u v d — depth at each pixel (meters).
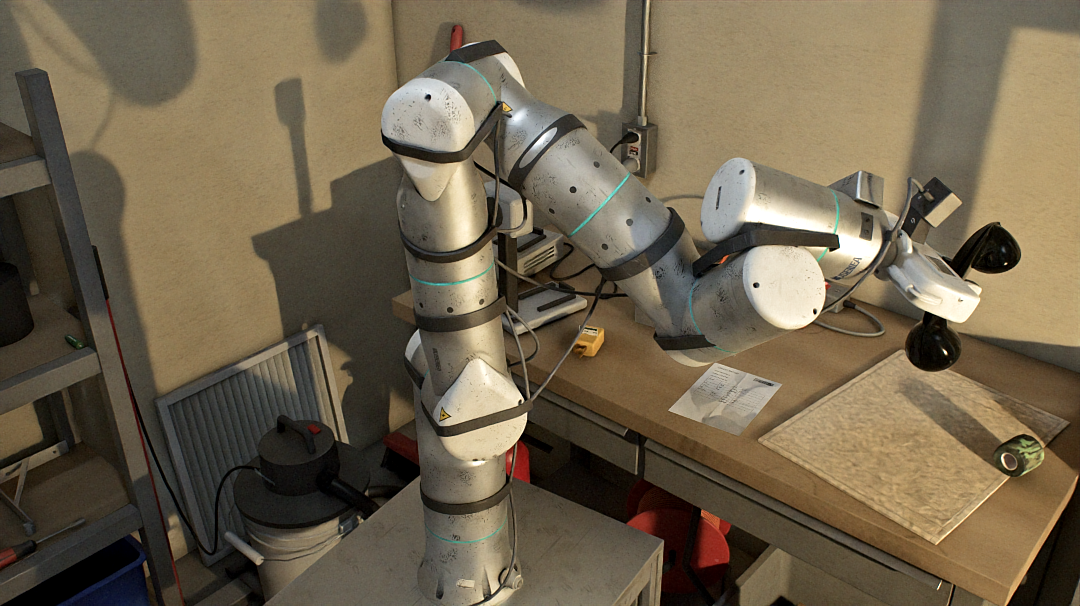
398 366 2.973
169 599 2.105
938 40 1.632
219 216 2.323
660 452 1.583
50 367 1.748
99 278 1.750
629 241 1.068
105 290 1.882
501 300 1.177
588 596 1.450
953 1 1.593
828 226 1.041
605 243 1.075
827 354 1.731
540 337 1.790
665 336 1.142
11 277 1.801
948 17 1.608
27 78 1.550
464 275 1.119
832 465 1.445
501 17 2.276
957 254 1.167
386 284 2.823
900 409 1.572
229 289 2.411
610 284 1.976
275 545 2.160
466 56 1.065
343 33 2.431
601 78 2.143
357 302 2.757
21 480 2.014
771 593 2.076
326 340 2.712
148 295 2.245
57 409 2.115
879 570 1.399
